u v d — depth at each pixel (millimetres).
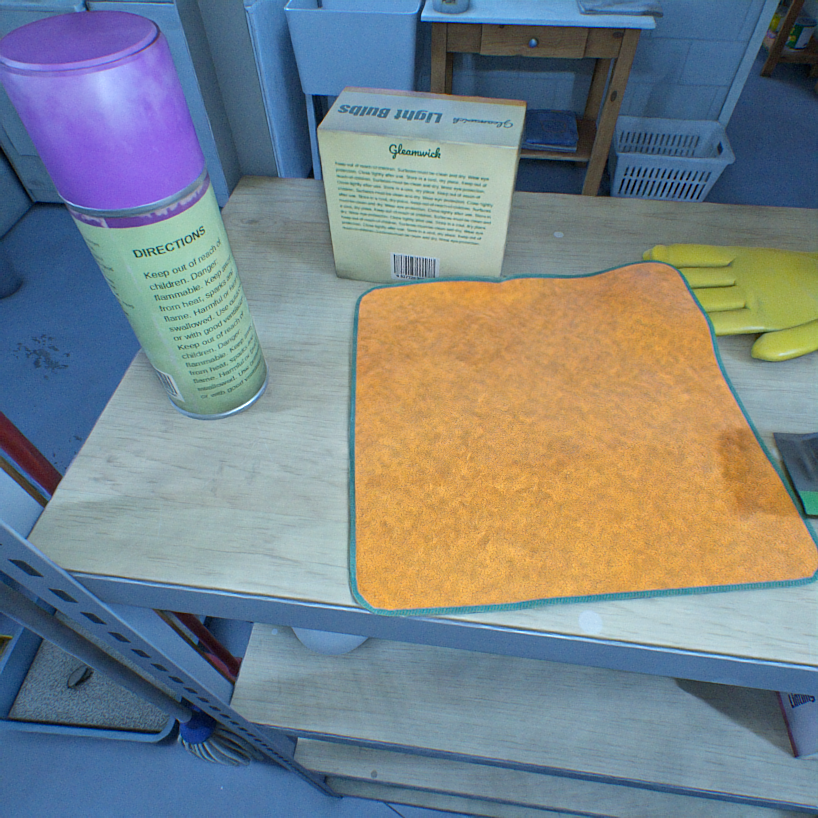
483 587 282
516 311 409
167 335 296
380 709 631
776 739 609
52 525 309
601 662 292
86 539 303
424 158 348
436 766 957
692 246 432
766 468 323
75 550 299
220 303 298
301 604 282
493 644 291
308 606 282
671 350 378
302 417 353
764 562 289
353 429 344
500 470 325
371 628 297
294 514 311
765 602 278
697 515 306
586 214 489
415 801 1276
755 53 2737
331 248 462
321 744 979
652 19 2215
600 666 297
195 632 1059
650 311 389
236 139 513
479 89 3038
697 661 271
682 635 269
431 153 345
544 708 630
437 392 362
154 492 321
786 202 2939
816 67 3837
